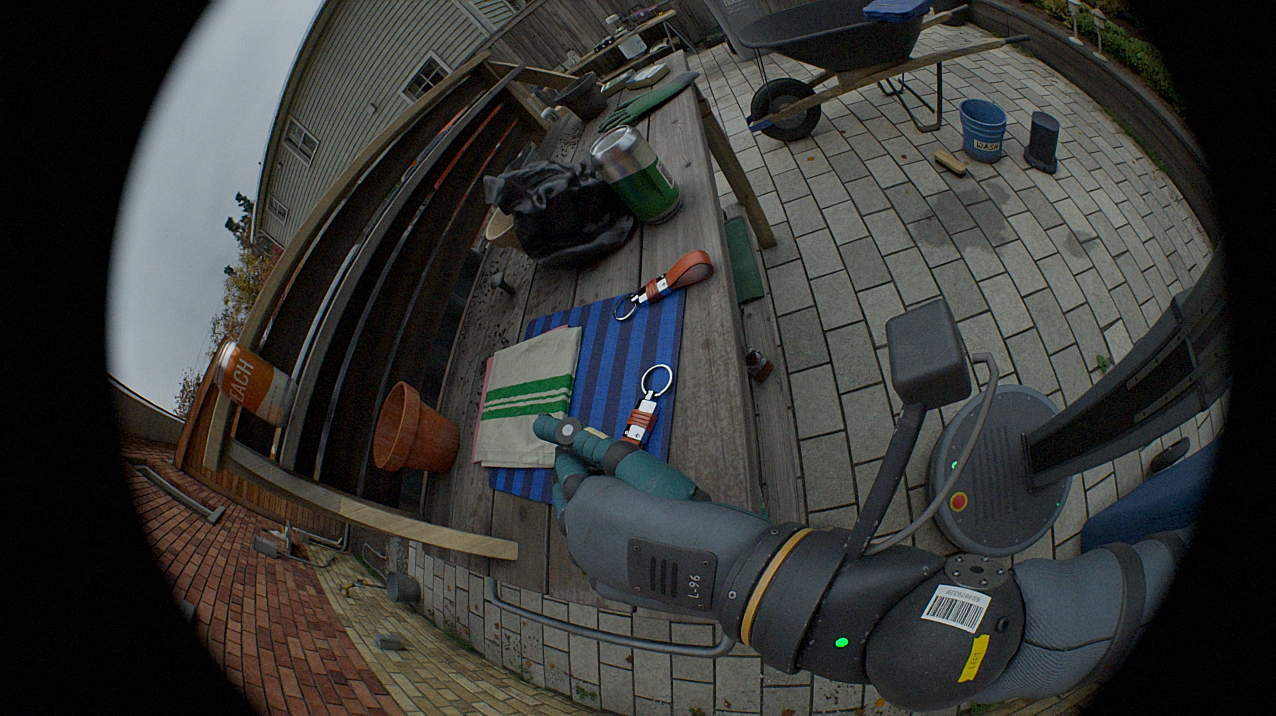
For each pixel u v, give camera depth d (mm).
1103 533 270
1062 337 681
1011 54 1187
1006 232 944
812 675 649
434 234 629
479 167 783
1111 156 595
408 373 515
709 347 316
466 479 400
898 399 969
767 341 1011
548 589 273
